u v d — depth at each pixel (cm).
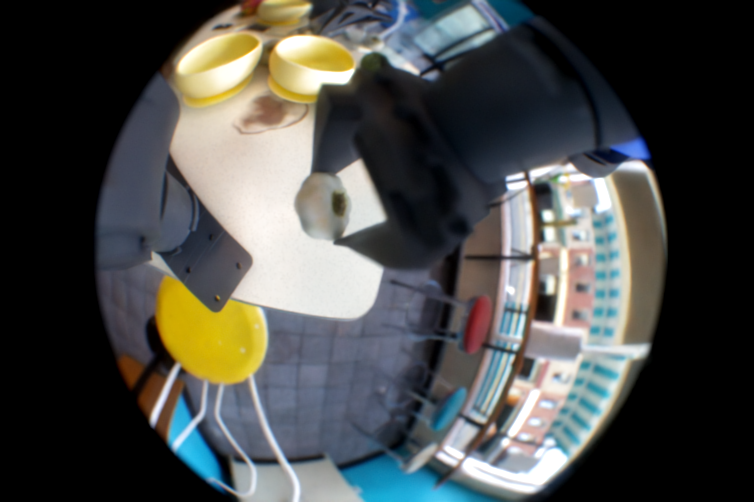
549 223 73.1
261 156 13.4
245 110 11.0
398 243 5.9
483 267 142.4
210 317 26.5
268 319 72.2
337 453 82.7
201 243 9.6
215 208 10.9
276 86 12.4
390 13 89.1
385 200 5.5
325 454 73.5
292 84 11.4
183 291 22.0
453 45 133.8
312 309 17.2
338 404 91.6
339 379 94.3
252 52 5.4
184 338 19.9
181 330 19.8
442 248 6.9
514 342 105.5
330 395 88.9
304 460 60.0
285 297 15.5
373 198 22.2
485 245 145.8
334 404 90.0
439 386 134.9
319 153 8.5
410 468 49.3
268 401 63.0
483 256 135.9
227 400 46.1
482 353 116.8
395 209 5.6
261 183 13.8
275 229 15.0
